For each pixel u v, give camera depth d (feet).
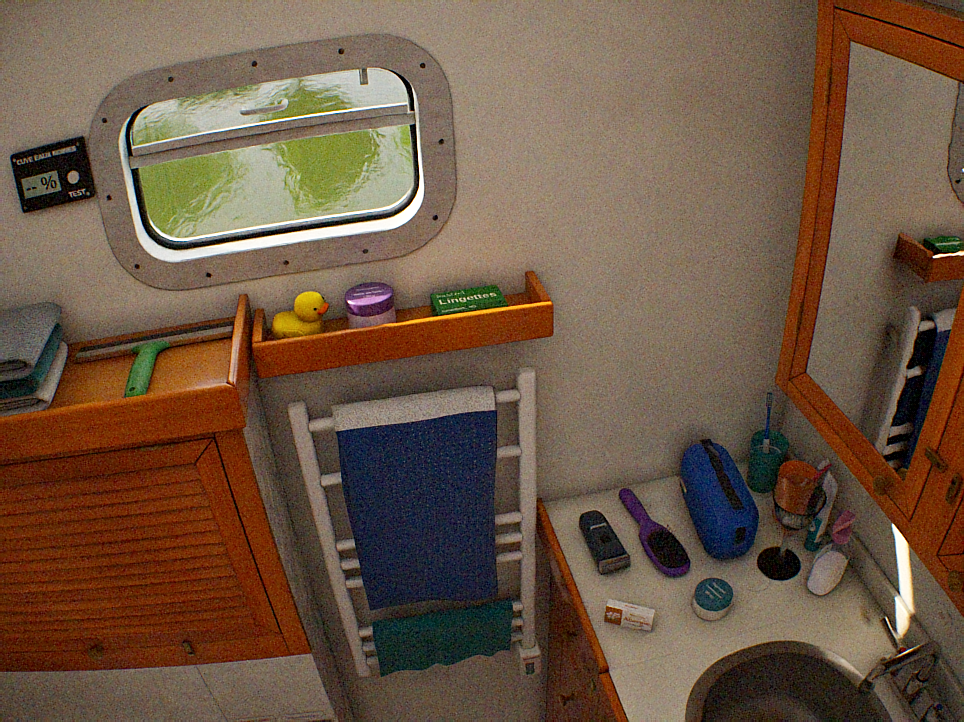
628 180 3.684
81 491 3.109
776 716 3.627
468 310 3.567
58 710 3.895
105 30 2.766
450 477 3.994
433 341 3.509
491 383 4.139
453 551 4.274
